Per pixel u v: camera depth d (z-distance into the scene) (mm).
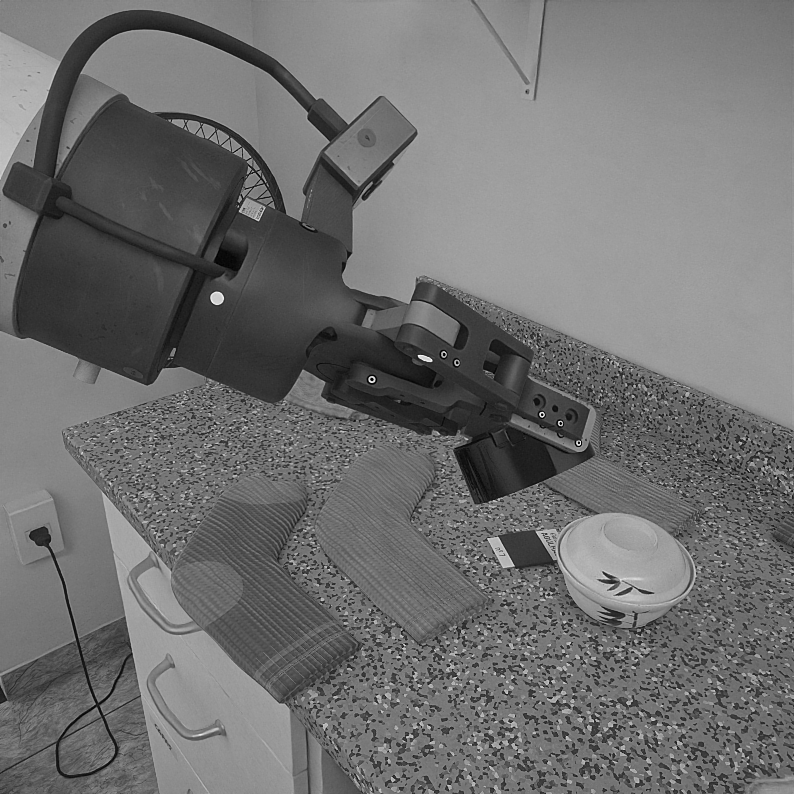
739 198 833
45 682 1688
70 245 257
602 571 636
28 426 1441
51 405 1455
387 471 857
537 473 332
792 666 646
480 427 366
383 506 801
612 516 694
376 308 294
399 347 274
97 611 1717
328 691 608
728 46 795
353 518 781
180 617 889
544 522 805
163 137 276
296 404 1000
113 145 263
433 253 1234
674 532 792
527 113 1012
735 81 800
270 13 1371
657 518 798
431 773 549
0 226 251
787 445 843
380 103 328
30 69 263
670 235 908
